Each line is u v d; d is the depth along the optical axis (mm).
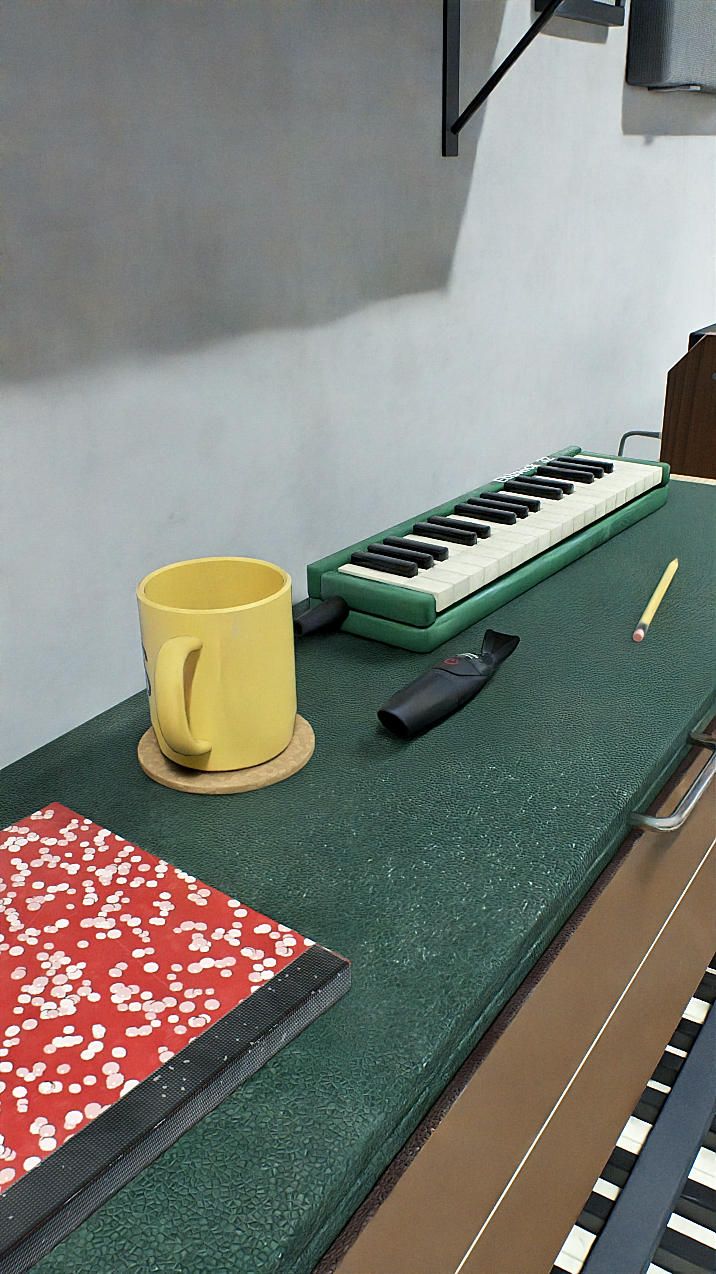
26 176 605
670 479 1097
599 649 729
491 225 1070
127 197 670
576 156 1202
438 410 1056
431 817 550
